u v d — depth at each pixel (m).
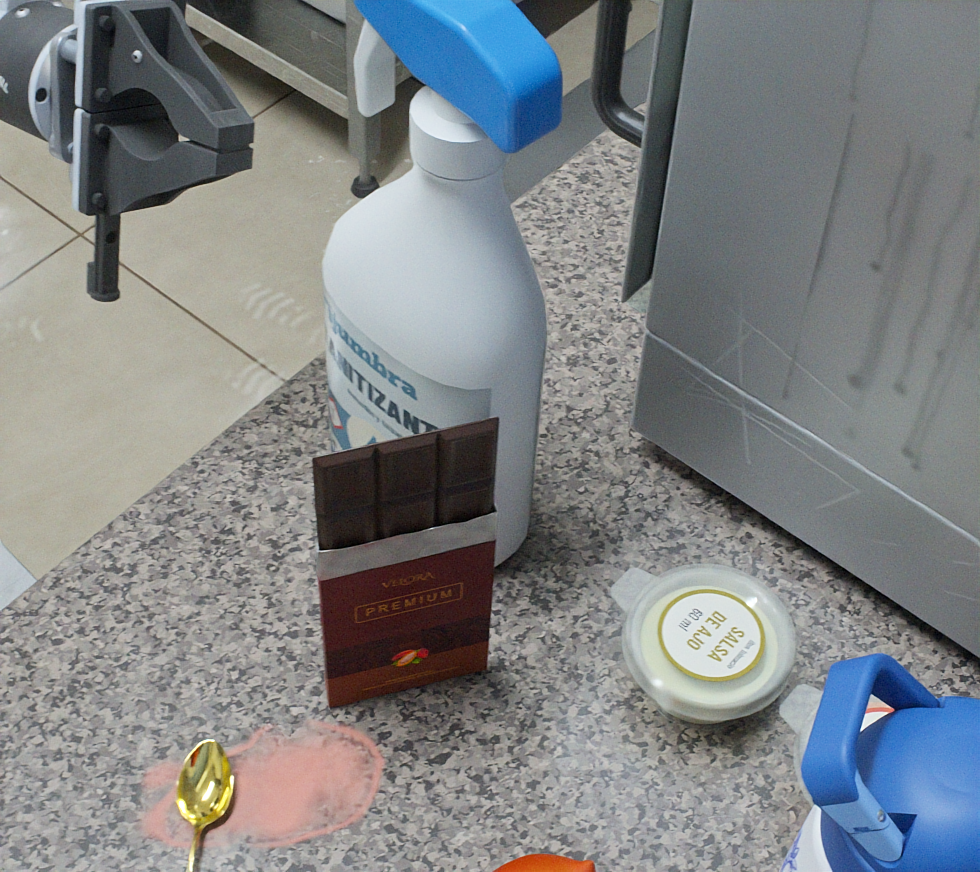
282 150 2.228
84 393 1.944
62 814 0.621
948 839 0.435
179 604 0.684
